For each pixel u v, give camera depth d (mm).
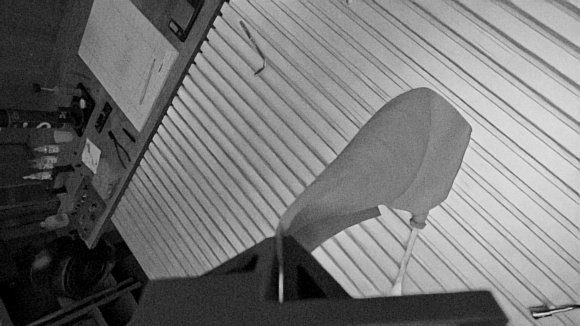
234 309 69
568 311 397
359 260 534
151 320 68
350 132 514
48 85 1155
